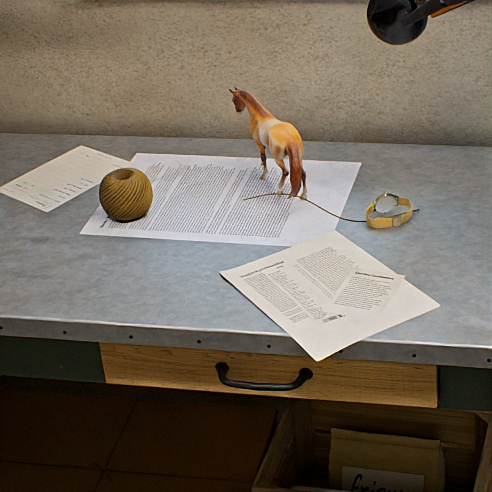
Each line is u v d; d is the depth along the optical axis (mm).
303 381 1960
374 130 2427
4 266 2148
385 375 1946
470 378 1934
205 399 2852
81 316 2000
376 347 1887
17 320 2017
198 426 2664
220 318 1964
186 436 2639
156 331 1965
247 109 2465
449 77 2338
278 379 1997
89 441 2651
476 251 2063
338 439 2442
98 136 2539
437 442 2385
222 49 2413
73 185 2370
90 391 2917
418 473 2403
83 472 2569
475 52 2302
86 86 2520
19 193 2363
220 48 2413
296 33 2363
